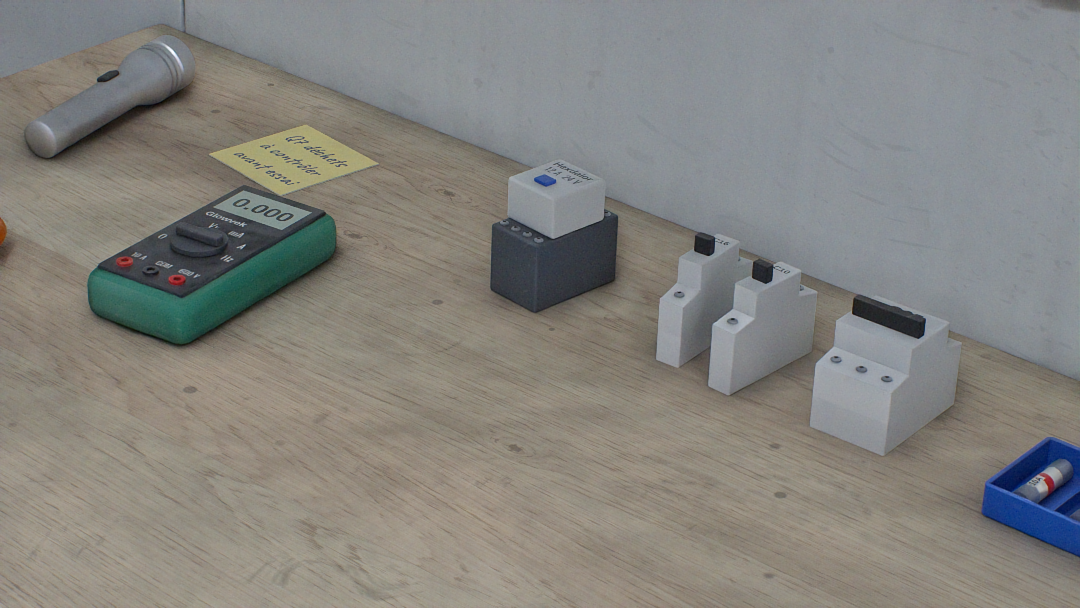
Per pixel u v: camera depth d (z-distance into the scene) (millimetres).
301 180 1806
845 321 1501
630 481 1456
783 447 1496
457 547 1388
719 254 1577
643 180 1779
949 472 1476
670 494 1444
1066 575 1382
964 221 1605
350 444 1482
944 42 1568
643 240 1740
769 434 1509
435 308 1639
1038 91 1534
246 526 1399
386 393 1538
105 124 1886
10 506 1409
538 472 1461
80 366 1555
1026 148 1554
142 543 1380
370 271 1684
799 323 1580
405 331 1610
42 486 1429
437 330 1612
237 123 1896
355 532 1398
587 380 1561
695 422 1519
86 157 1832
